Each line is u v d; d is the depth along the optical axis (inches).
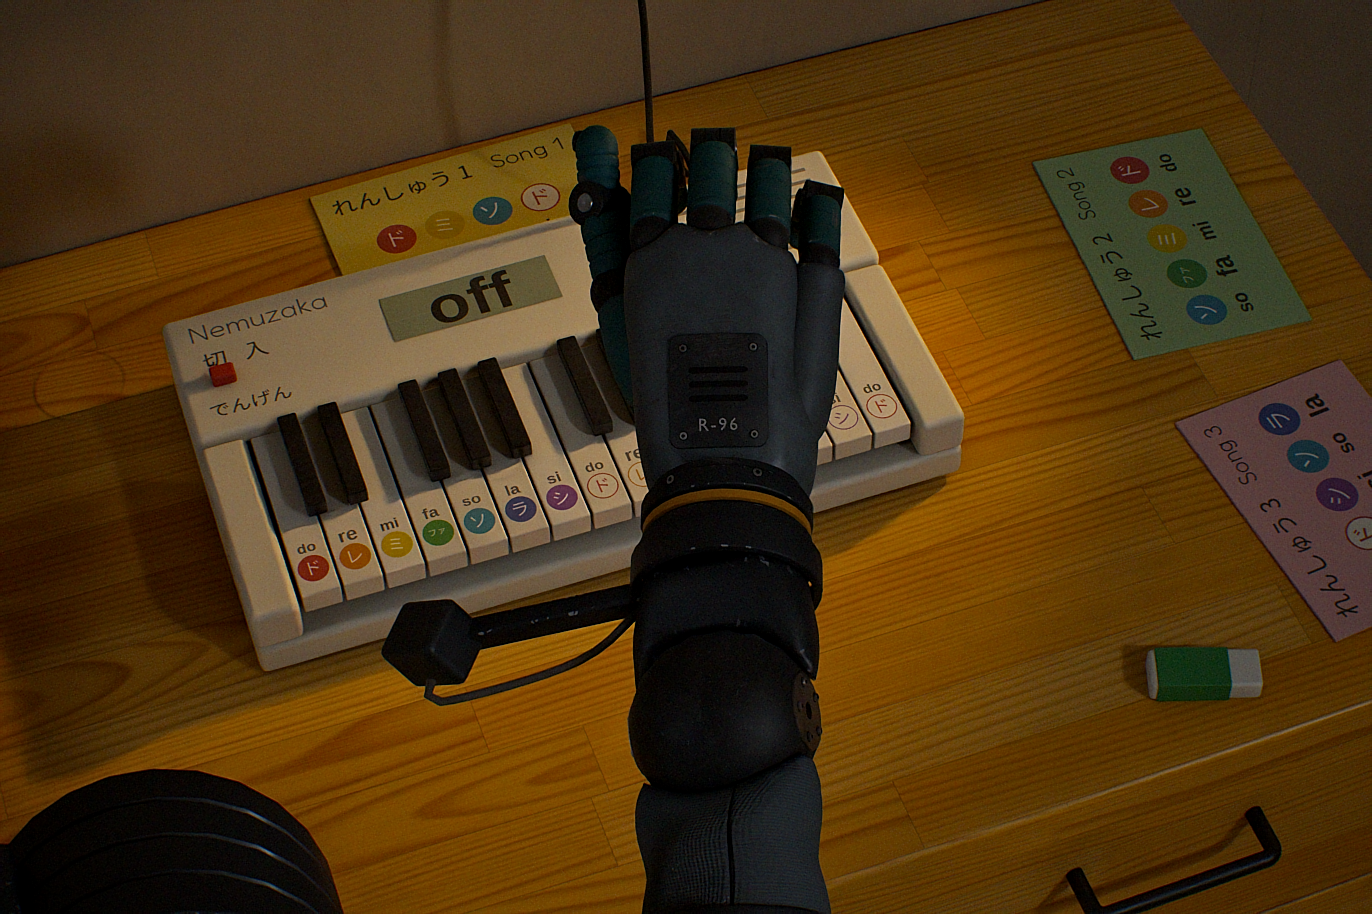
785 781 34.32
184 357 51.20
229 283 55.16
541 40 56.46
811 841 34.42
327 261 55.53
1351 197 70.14
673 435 37.06
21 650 49.21
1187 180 56.74
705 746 34.35
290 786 47.29
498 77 56.81
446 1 54.77
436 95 56.56
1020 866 51.40
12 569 50.43
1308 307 54.48
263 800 26.15
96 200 55.31
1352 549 50.36
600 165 38.95
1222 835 53.54
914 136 57.75
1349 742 52.58
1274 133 67.10
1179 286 54.76
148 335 54.26
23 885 24.84
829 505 50.84
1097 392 53.04
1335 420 52.42
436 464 49.28
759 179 38.63
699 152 38.93
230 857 24.63
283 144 56.04
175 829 24.85
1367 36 65.58
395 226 56.04
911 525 50.95
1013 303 54.59
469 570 49.25
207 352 51.28
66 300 54.92
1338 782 53.71
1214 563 50.29
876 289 52.34
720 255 37.41
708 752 34.35
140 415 52.88
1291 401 52.75
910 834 46.57
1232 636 49.20
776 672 34.82
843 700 48.40
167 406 53.02
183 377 50.88
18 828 46.71
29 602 49.92
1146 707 48.22
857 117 58.14
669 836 34.09
